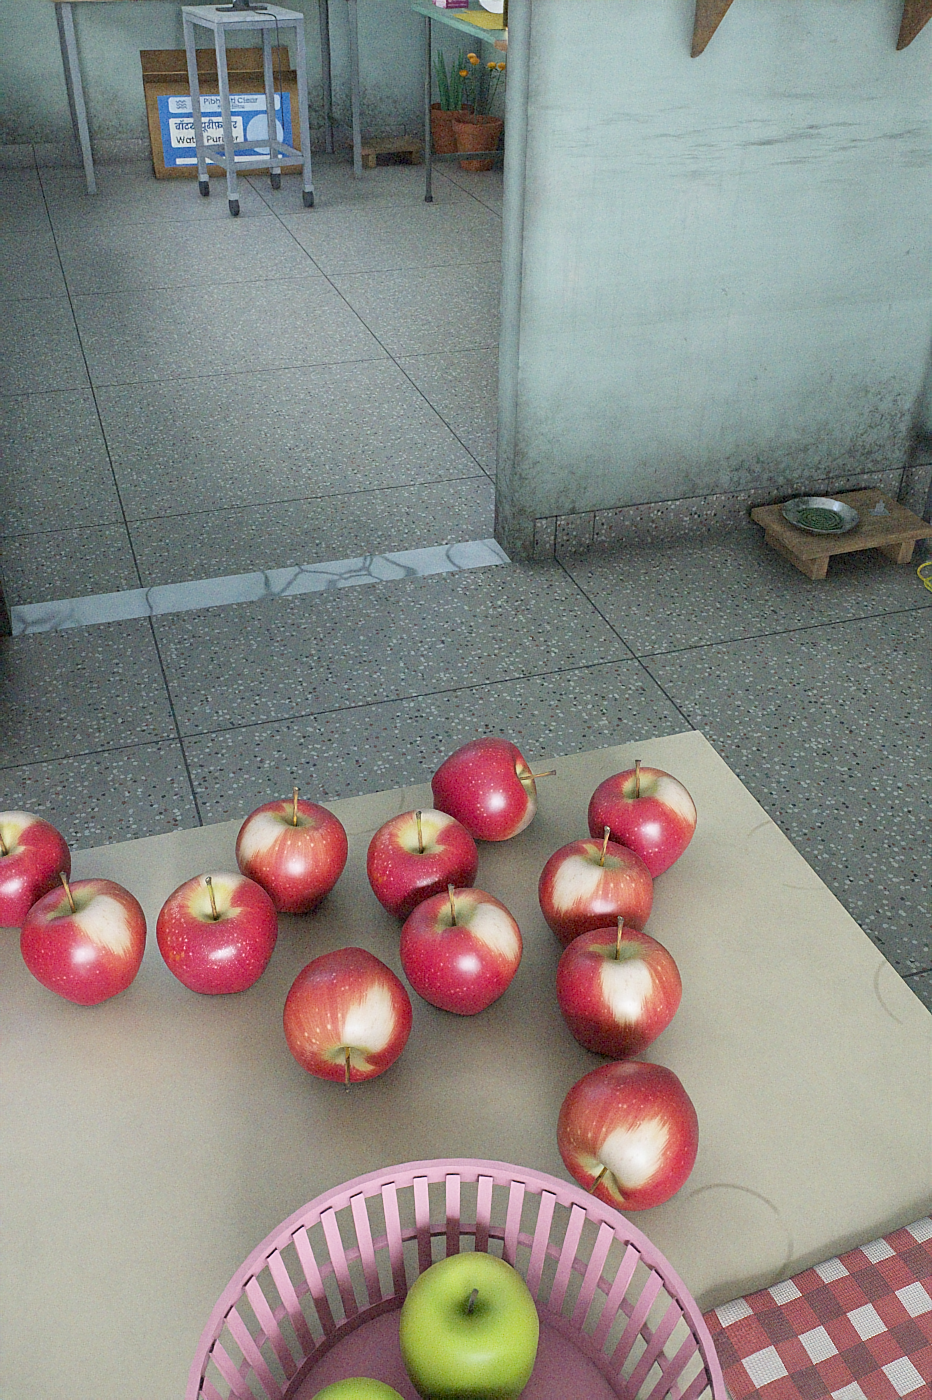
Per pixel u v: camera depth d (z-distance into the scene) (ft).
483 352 13.130
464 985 2.497
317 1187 2.297
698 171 8.250
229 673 8.135
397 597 8.963
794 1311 2.097
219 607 8.812
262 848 2.730
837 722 7.792
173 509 10.047
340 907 2.888
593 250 8.313
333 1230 2.002
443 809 2.998
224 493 10.299
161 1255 2.183
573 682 8.111
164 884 2.942
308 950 2.777
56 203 17.883
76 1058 2.526
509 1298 1.913
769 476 9.761
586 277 8.399
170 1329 2.077
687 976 2.731
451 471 10.714
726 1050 2.568
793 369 9.303
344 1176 2.316
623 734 7.655
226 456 10.895
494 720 7.754
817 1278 2.149
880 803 7.151
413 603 8.898
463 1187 2.301
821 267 8.918
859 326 9.286
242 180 19.187
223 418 11.583
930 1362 2.029
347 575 9.215
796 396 9.440
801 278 8.915
